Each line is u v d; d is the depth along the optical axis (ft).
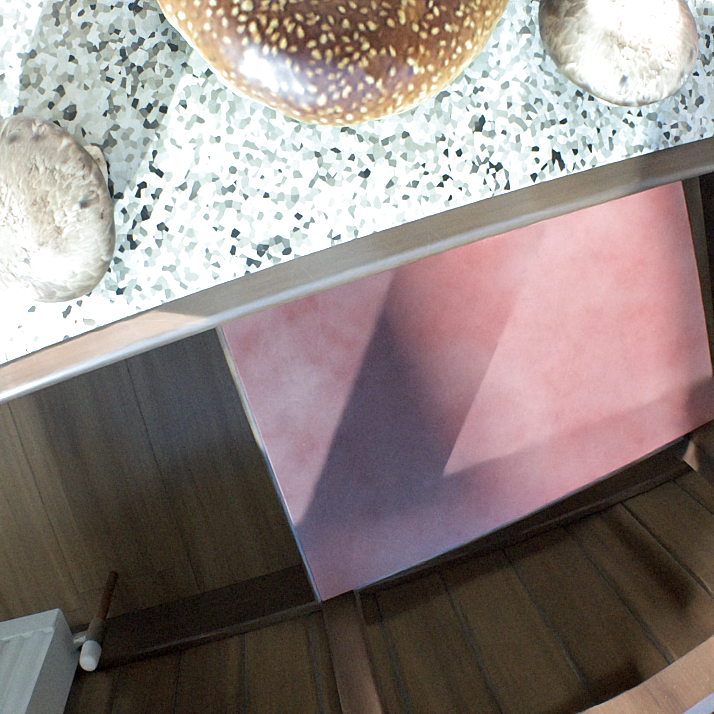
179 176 0.653
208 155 0.652
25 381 0.681
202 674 2.891
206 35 0.550
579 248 1.681
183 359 3.143
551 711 2.208
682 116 0.704
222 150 0.653
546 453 1.798
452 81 0.666
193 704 2.717
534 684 2.351
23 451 3.135
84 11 0.602
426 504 1.783
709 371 1.816
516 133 0.686
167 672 2.953
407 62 0.576
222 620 3.148
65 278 0.568
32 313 0.662
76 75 0.616
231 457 3.279
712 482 1.828
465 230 0.707
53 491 3.200
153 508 3.286
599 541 3.001
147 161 0.645
